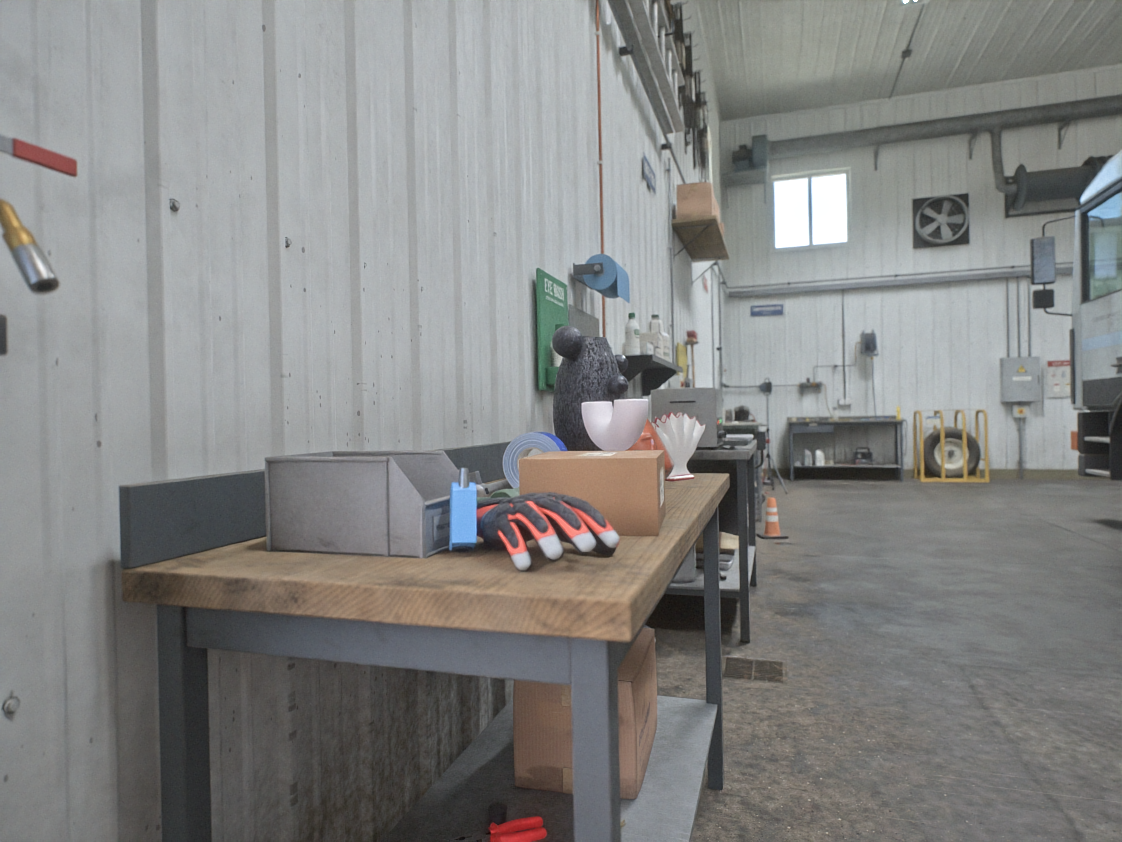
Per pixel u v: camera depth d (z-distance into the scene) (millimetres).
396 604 703
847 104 10313
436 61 1711
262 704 1101
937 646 2956
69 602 805
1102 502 7200
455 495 850
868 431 10276
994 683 2548
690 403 3157
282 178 1141
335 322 1302
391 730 1461
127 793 872
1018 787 1849
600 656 670
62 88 809
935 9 7950
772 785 1884
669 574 849
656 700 1728
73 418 814
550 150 2581
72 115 820
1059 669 2669
